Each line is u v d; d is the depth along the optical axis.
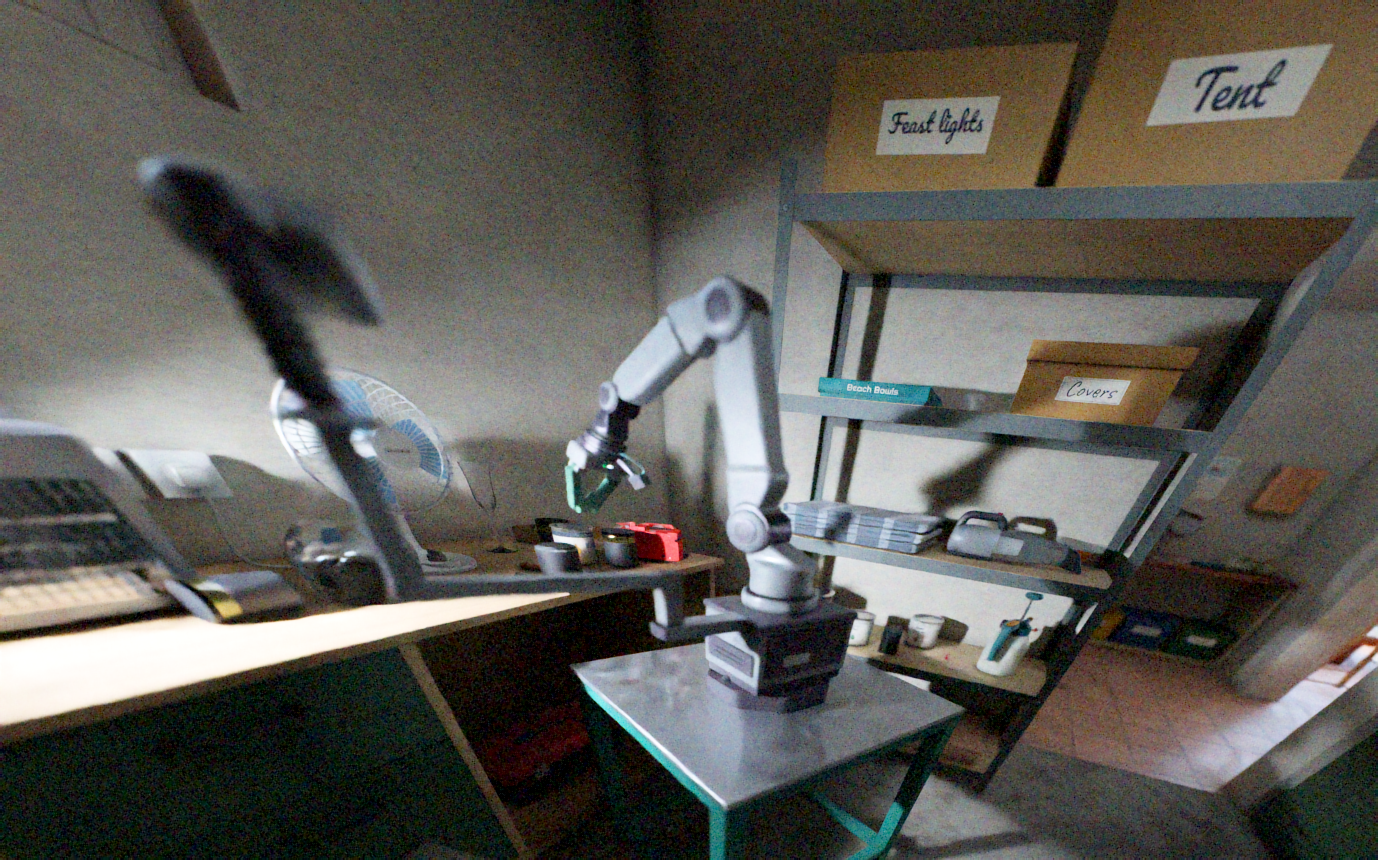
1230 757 2.165
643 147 1.187
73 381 0.655
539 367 1.190
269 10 0.667
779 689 0.786
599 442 0.714
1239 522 3.099
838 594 1.813
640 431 1.553
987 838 1.496
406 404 0.988
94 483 0.542
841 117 0.836
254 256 0.283
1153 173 0.757
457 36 0.834
